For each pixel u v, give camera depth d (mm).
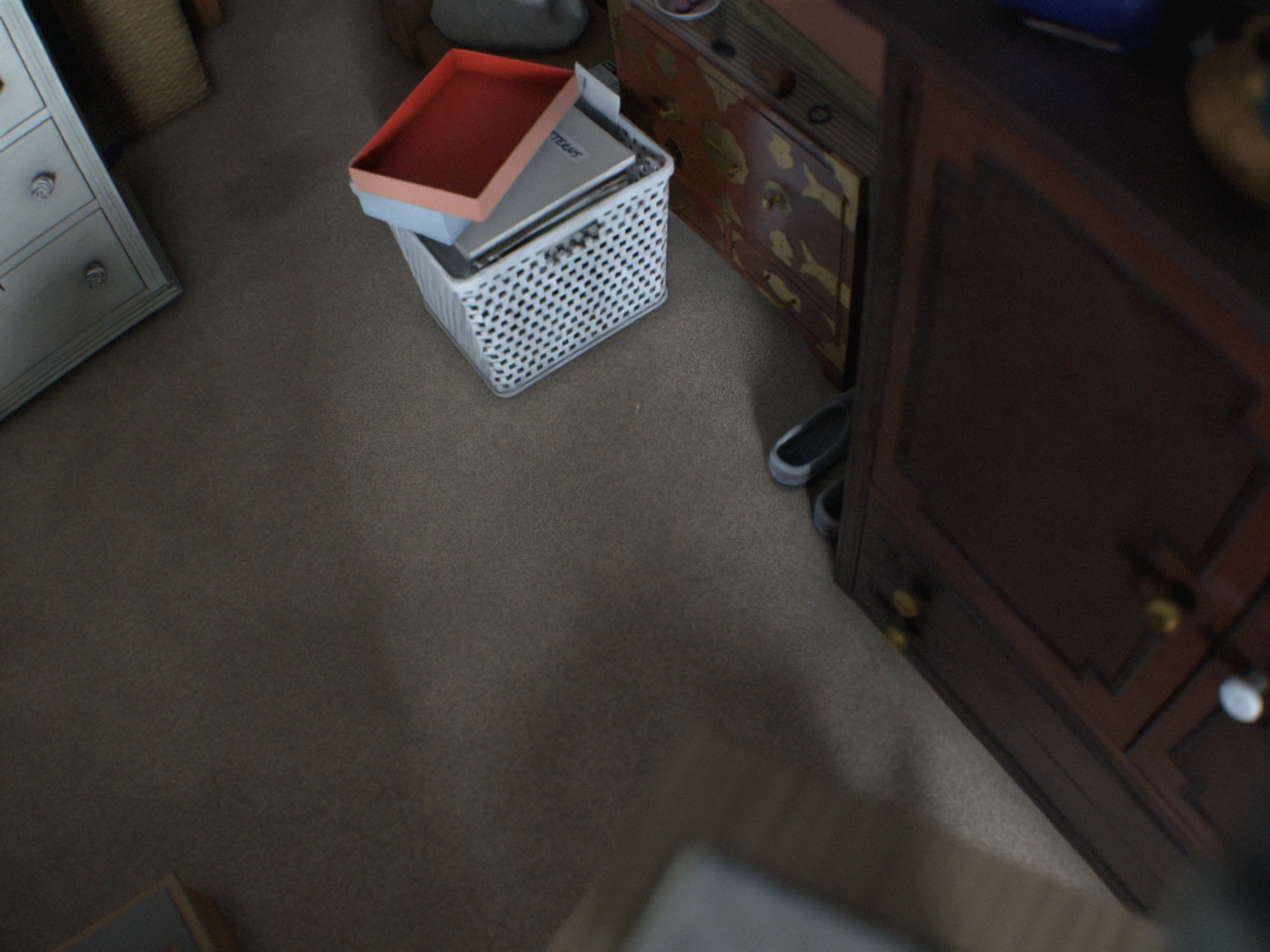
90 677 1684
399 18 2267
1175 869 1206
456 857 1513
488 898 1481
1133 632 1038
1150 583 970
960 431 1128
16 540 1831
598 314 1878
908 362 1142
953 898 595
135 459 1896
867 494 1415
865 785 1526
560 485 1803
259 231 2154
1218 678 944
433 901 1482
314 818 1551
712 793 639
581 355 1927
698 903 379
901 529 1383
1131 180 699
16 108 1562
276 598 1737
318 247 2113
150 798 1575
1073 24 768
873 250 1069
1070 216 799
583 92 1812
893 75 880
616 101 1744
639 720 1600
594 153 1716
